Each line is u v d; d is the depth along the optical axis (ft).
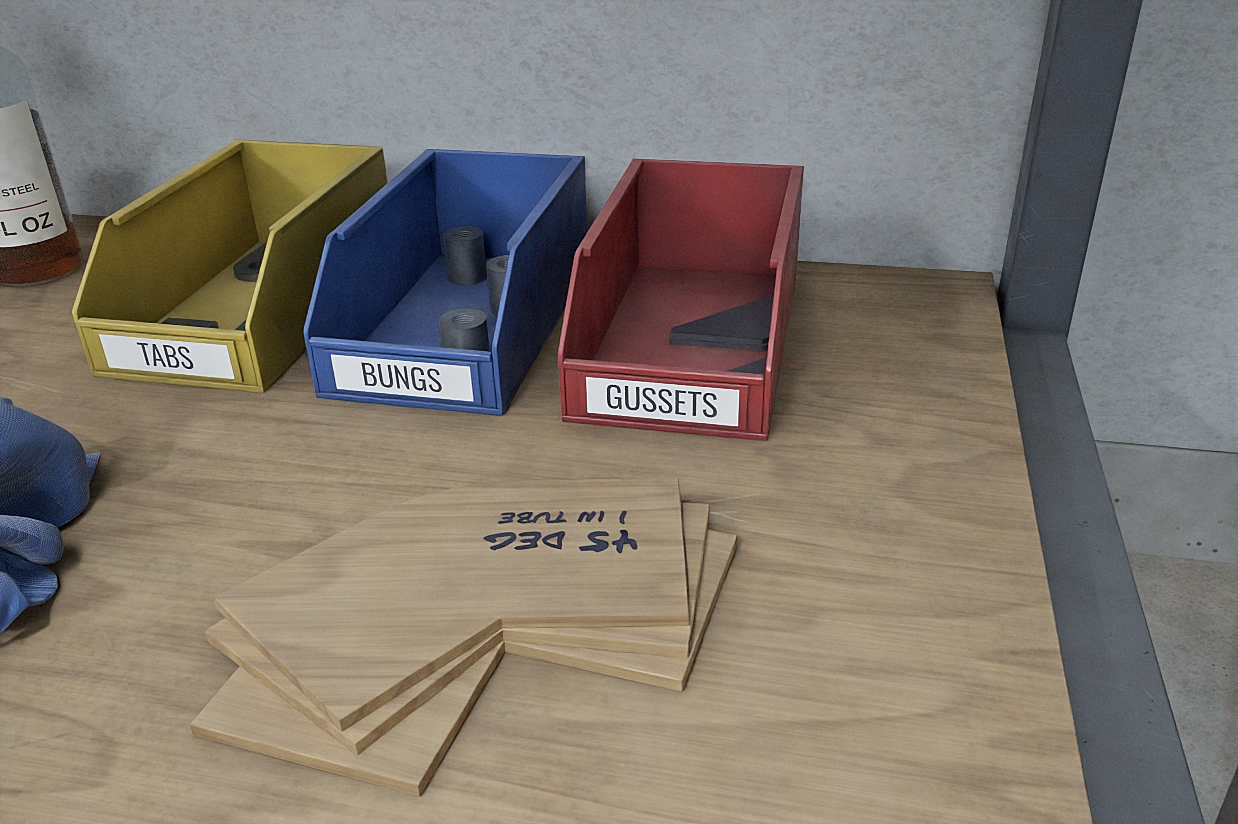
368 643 1.296
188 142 2.619
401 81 2.421
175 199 2.180
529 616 1.330
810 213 2.372
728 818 1.142
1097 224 2.252
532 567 1.408
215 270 2.339
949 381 1.903
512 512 1.509
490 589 1.373
